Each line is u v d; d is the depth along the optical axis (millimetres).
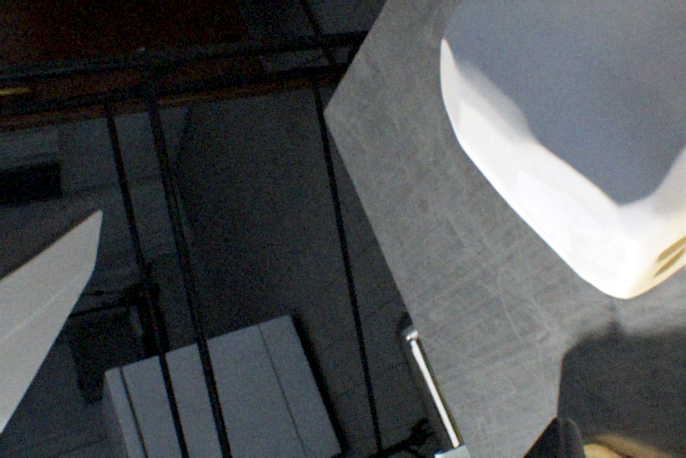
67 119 1679
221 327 4105
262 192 2934
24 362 80
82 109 1688
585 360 213
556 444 76
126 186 1560
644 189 109
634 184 110
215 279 3975
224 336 2694
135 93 1556
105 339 6803
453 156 252
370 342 2315
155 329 1606
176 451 2434
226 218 3500
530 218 139
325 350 2694
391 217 302
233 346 2690
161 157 1131
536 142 125
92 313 6458
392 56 273
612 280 125
